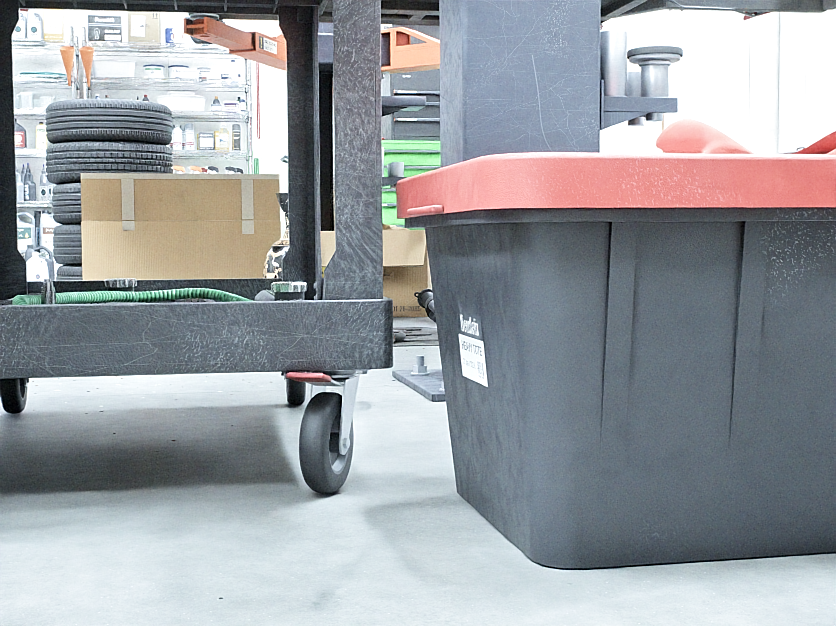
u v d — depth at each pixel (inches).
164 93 356.76
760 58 395.34
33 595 41.11
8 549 47.33
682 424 43.55
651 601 39.92
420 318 186.85
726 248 42.80
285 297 73.36
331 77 216.68
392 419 81.13
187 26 172.60
